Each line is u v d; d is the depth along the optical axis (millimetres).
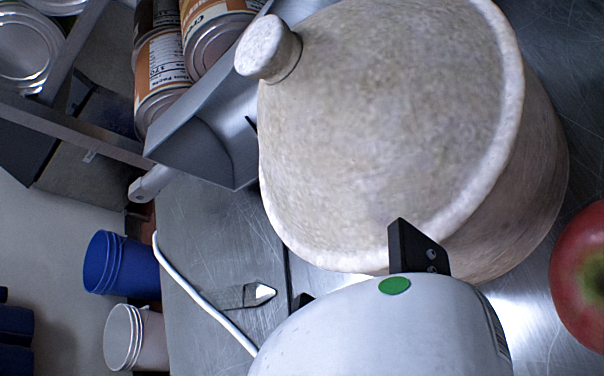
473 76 170
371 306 91
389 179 176
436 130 169
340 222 194
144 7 892
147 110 729
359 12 184
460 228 181
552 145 205
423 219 178
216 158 443
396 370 77
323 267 213
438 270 119
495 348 83
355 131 174
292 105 181
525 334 227
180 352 436
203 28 636
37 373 1716
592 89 235
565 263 171
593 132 230
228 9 635
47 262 2055
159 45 777
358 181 180
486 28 180
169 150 403
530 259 238
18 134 1936
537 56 266
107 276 1948
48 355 1801
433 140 169
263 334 364
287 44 171
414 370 76
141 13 888
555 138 210
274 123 193
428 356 78
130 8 2298
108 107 1908
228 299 401
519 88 167
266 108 195
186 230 489
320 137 180
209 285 433
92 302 2121
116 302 2223
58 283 2039
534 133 186
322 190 190
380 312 89
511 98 168
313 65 176
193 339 427
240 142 445
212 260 440
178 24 839
